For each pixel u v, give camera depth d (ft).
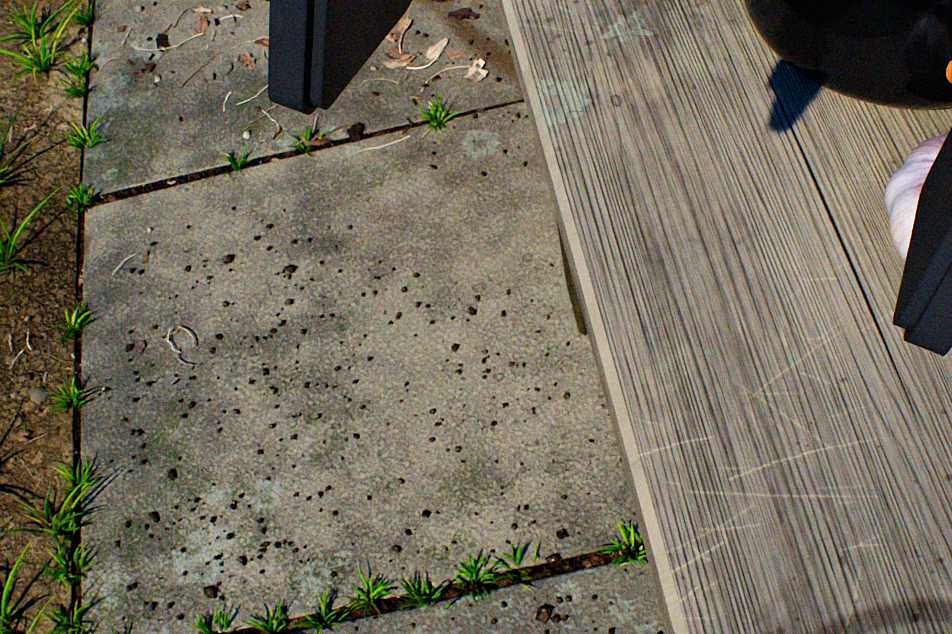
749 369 1.193
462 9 5.330
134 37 5.574
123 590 4.016
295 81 0.510
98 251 4.872
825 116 1.358
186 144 5.126
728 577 1.079
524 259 4.534
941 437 1.123
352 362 4.392
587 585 3.804
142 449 4.316
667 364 1.210
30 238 4.970
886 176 1.300
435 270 4.566
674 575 1.088
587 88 1.431
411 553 3.947
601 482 3.989
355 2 0.511
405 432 4.201
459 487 4.054
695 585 1.080
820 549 1.081
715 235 1.288
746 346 1.208
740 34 1.447
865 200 1.286
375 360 4.383
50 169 5.181
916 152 1.180
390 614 3.841
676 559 1.096
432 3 5.397
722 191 1.319
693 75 1.420
